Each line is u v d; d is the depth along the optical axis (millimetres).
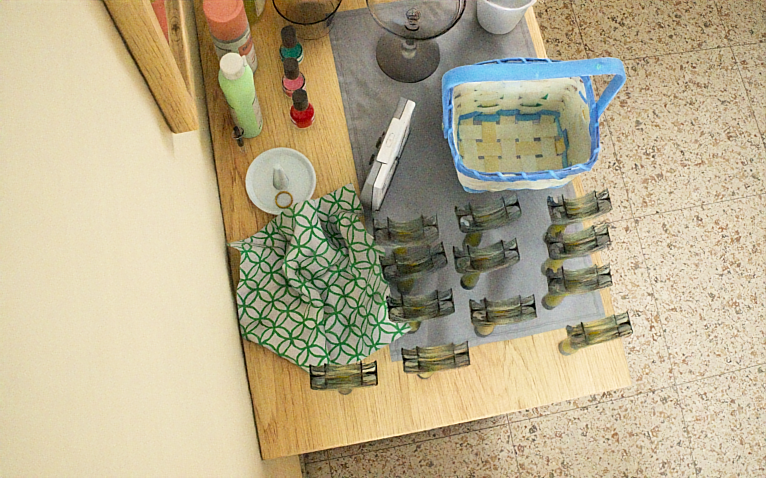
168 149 731
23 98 342
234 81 976
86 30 480
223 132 1111
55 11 414
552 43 2040
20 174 325
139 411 454
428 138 1114
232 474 754
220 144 1106
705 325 1875
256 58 1117
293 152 1094
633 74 2025
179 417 564
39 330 316
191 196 830
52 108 385
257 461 972
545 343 1052
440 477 1782
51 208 360
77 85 441
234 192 1091
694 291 1894
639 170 1964
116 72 553
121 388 425
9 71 328
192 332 687
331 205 1078
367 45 1146
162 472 479
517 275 1071
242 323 1046
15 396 278
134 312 489
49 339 326
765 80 2034
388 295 992
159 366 531
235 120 1059
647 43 2048
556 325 1057
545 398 1035
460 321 1055
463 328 1053
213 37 1020
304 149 1107
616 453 1801
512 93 1064
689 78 2028
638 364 1850
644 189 1952
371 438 1019
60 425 319
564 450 1801
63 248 368
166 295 602
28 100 349
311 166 1089
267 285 1060
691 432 1815
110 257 454
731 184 1962
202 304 774
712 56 2046
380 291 1007
